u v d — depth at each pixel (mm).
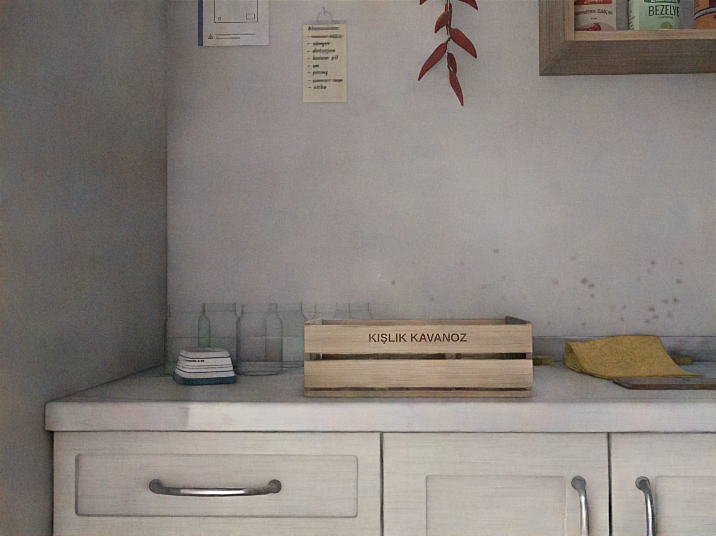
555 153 1653
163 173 1656
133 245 1460
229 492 1045
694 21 1576
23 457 1018
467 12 1667
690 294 1636
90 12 1256
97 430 1074
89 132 1249
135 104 1476
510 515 1073
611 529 1063
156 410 1070
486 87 1662
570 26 1419
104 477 1096
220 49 1687
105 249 1316
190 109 1686
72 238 1180
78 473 1098
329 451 1077
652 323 1637
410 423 1056
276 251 1672
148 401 1084
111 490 1095
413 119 1667
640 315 1639
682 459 1058
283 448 1080
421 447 1073
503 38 1663
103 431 1093
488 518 1074
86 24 1239
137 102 1488
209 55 1687
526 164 1655
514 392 1113
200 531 1082
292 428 1062
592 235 1646
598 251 1645
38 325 1064
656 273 1639
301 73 1679
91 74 1259
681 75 1647
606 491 1061
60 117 1139
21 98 1019
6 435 974
